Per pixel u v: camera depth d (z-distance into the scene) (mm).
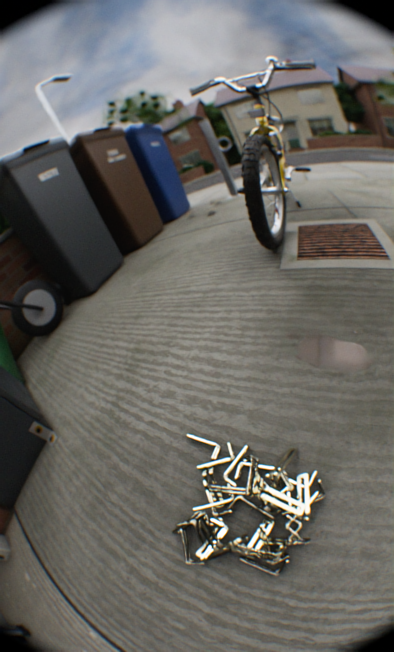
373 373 250
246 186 405
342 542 113
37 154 588
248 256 675
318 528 145
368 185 850
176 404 381
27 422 396
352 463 184
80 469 341
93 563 173
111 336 673
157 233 1565
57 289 1053
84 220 983
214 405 348
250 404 322
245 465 253
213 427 319
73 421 456
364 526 113
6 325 1014
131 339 606
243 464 252
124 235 1373
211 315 528
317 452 221
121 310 785
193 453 298
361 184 898
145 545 197
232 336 447
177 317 585
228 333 458
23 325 870
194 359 446
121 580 146
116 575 154
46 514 265
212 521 200
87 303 1072
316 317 382
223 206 1444
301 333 374
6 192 610
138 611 93
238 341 430
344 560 91
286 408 289
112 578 148
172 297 680
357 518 127
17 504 293
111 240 1181
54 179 745
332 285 420
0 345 634
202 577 140
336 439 220
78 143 785
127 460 327
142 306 728
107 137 914
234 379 369
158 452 321
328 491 176
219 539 171
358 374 264
